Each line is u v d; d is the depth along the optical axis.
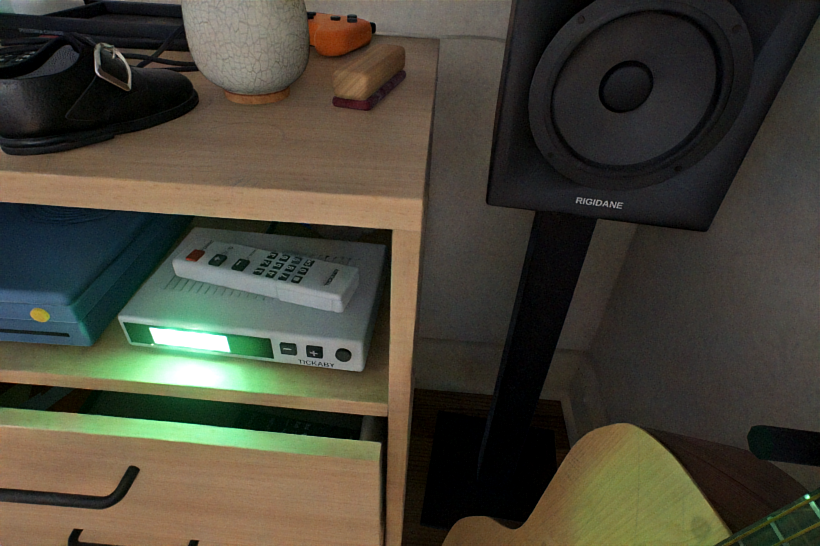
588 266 0.876
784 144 0.488
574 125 0.383
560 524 0.384
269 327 0.407
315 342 0.404
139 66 0.434
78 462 0.424
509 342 0.668
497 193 0.419
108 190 0.283
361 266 0.480
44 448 0.414
